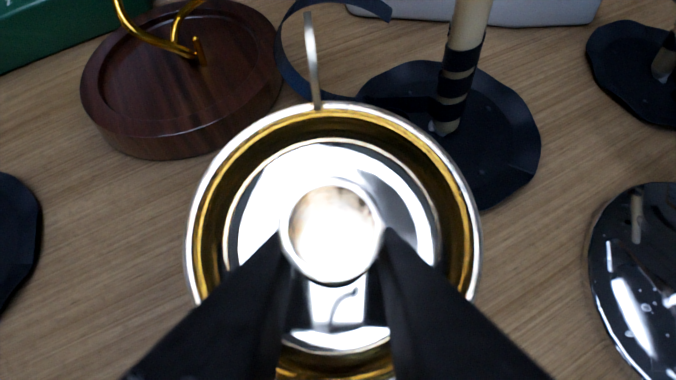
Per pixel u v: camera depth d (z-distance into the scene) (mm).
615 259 220
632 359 193
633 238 224
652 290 206
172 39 296
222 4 319
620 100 296
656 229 225
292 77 271
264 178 179
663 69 294
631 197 242
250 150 175
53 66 326
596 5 321
